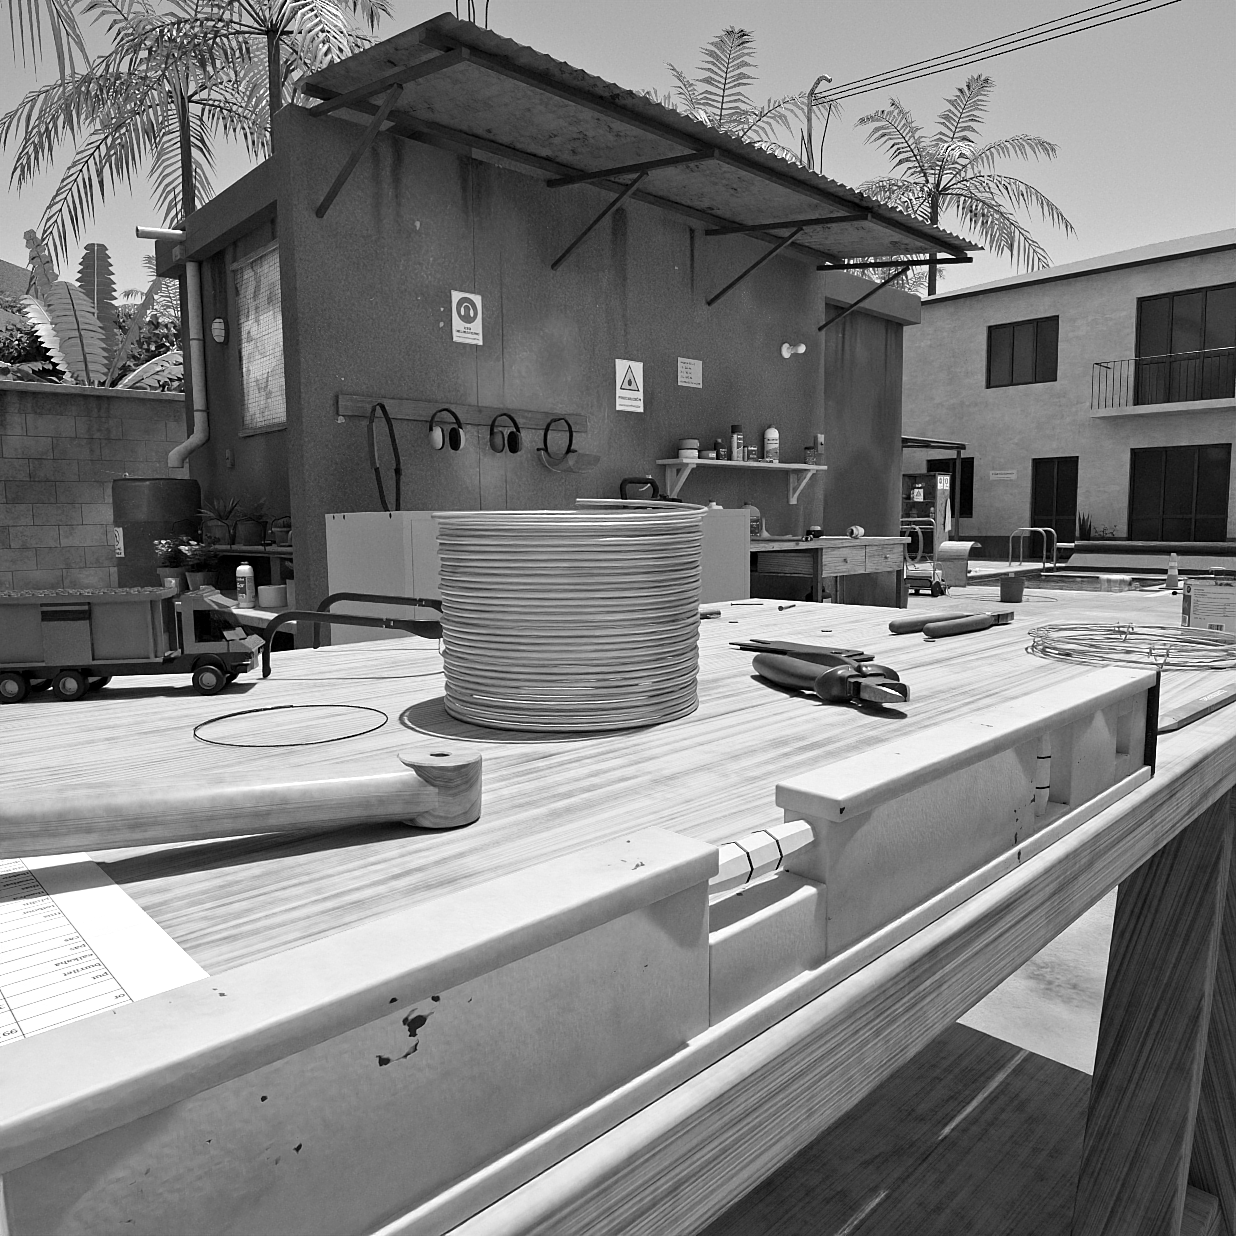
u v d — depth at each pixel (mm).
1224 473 17331
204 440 6528
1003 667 745
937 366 21215
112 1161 122
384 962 151
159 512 6138
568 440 4540
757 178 4158
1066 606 9651
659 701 555
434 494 4032
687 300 5058
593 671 532
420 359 3934
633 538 528
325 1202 145
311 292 3576
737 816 383
